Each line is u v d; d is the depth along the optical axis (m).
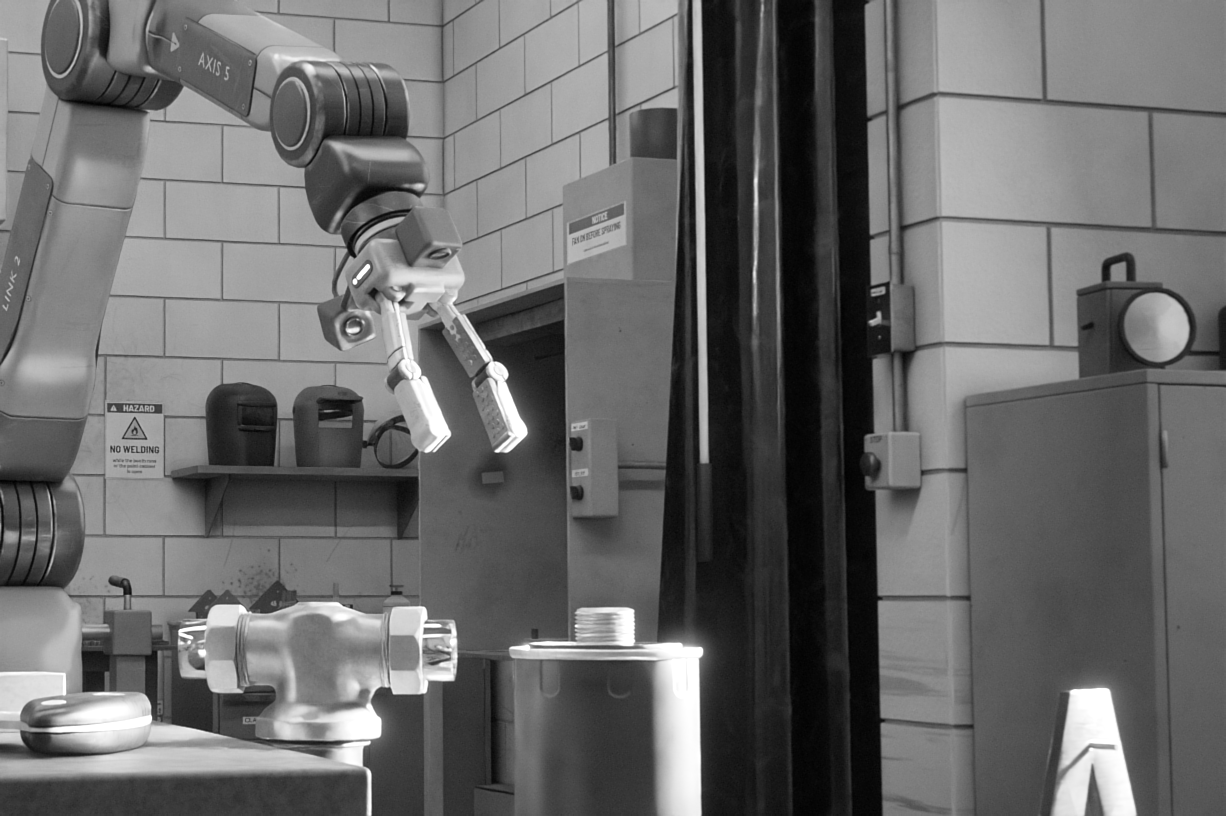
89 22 1.394
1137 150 3.596
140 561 7.294
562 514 5.995
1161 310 3.182
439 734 5.820
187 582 7.333
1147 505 3.054
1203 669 3.053
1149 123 3.614
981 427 3.422
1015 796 3.320
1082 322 3.305
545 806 0.896
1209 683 3.054
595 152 6.531
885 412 3.614
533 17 6.986
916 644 3.515
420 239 1.127
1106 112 3.584
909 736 3.528
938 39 3.506
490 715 7.050
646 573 5.032
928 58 3.520
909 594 3.537
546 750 0.898
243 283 7.464
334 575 7.477
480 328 5.770
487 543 5.928
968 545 3.453
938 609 3.460
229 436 7.140
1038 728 3.272
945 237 3.483
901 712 3.551
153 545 7.310
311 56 1.231
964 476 3.460
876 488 3.535
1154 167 3.603
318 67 1.180
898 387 3.545
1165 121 3.615
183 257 7.412
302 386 7.496
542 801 0.898
